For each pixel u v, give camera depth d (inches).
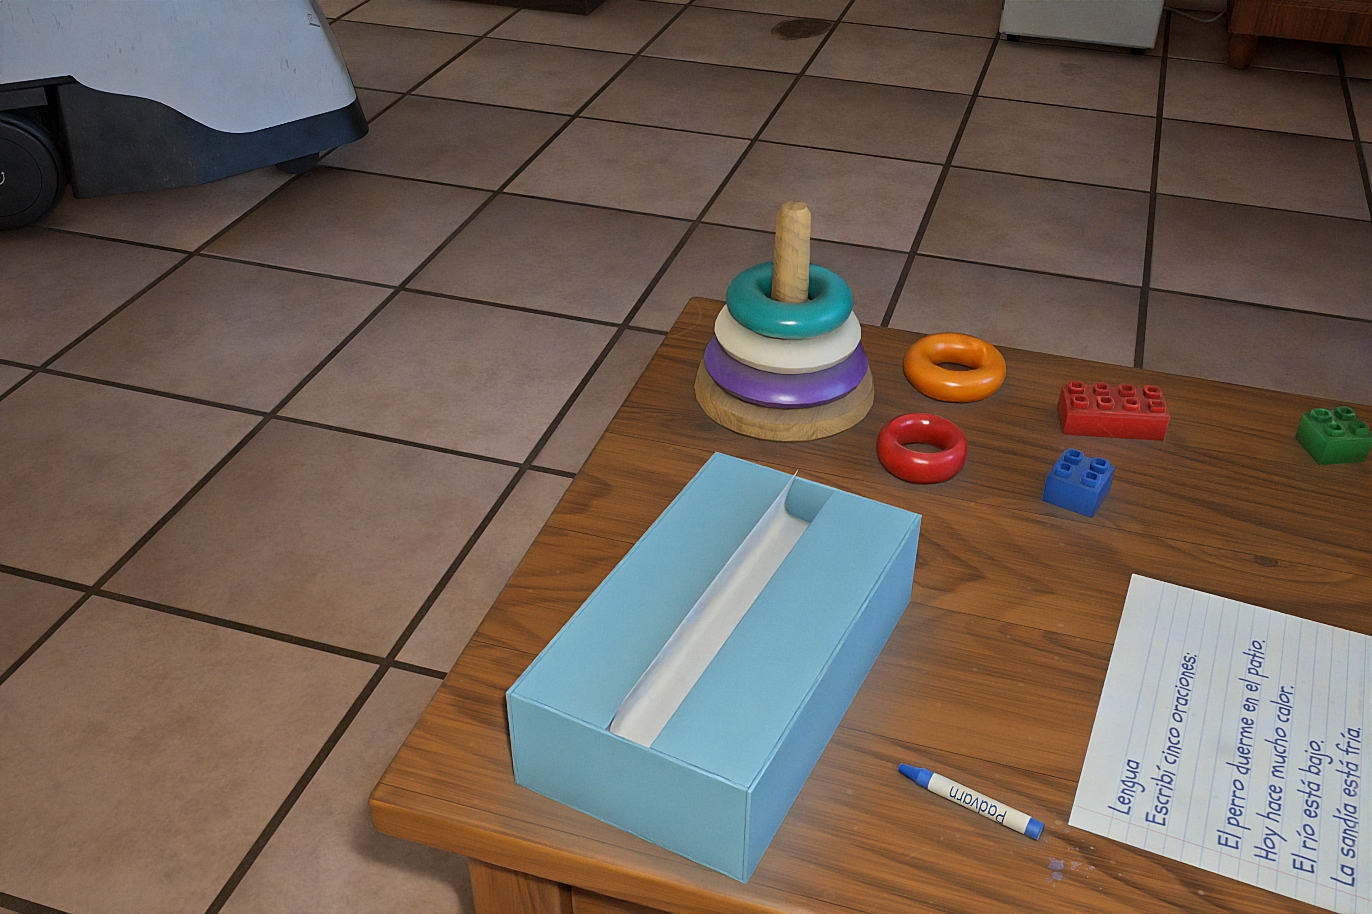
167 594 54.42
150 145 78.62
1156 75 103.74
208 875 43.52
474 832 23.97
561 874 23.86
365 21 112.06
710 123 95.01
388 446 62.89
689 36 109.86
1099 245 80.36
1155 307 74.36
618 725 23.42
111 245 78.98
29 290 74.53
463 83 100.77
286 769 47.12
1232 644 27.85
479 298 74.35
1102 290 75.86
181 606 53.86
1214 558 30.10
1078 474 31.35
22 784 46.45
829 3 117.23
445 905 42.70
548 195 85.16
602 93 99.42
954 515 31.26
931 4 117.32
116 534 57.46
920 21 113.57
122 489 60.01
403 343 70.40
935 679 26.96
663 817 23.06
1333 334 72.19
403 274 76.50
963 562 29.90
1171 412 34.84
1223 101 99.49
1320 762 25.29
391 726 48.79
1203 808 24.38
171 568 55.72
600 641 24.36
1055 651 27.64
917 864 23.34
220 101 79.56
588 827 23.90
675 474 32.43
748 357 33.03
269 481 60.61
